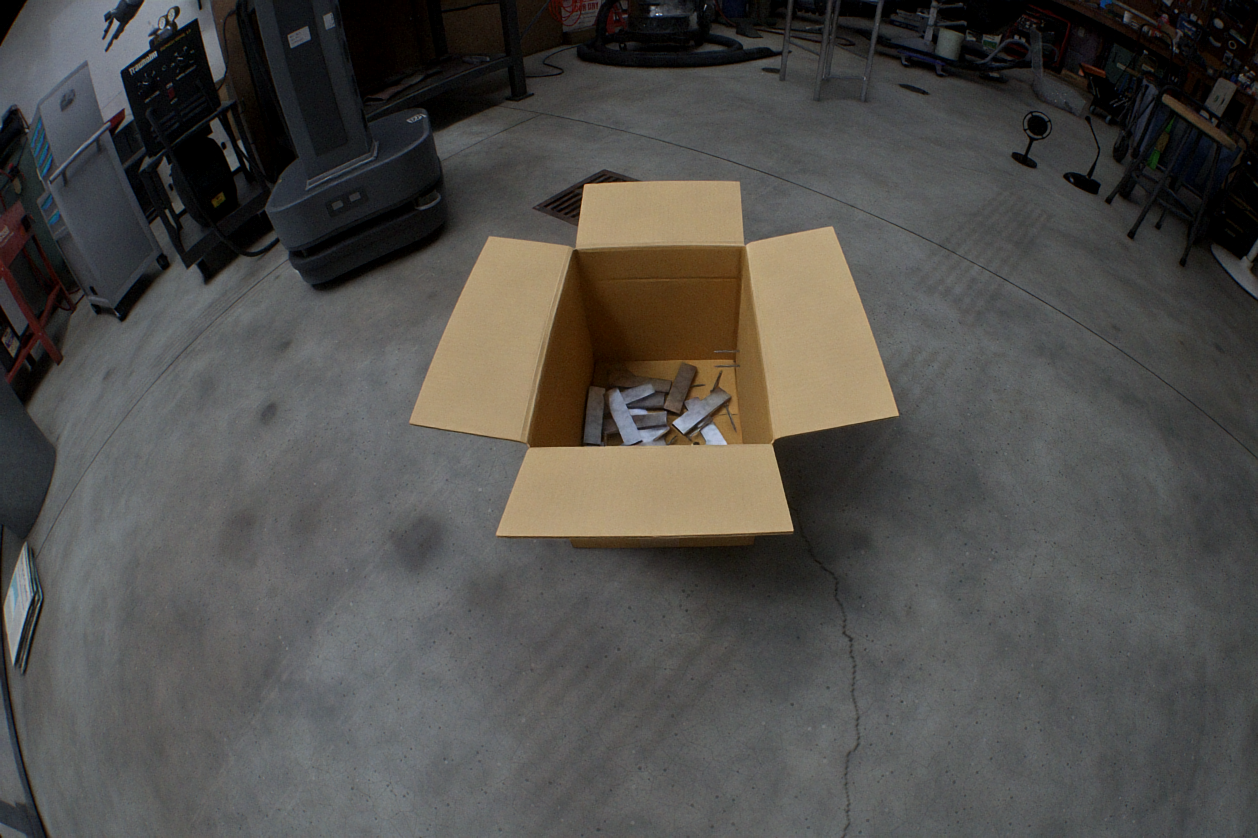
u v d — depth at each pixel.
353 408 0.760
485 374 0.483
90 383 0.765
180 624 0.483
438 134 1.494
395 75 1.469
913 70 2.325
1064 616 0.612
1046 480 0.747
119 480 0.603
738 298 0.738
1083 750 0.495
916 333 0.925
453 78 1.382
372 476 0.687
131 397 0.744
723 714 0.540
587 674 0.557
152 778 0.304
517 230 1.072
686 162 1.291
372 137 0.915
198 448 0.682
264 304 0.935
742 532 0.376
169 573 0.526
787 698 0.554
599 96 1.661
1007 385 0.864
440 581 0.606
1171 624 0.592
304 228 0.795
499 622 0.584
